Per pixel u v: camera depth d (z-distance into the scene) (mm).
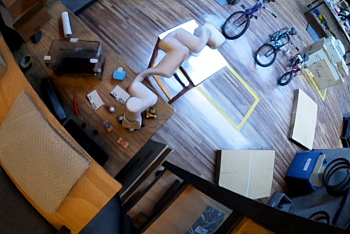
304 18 3232
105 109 1068
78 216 432
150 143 1764
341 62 2245
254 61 2499
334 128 2975
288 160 2455
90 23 1993
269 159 2235
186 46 870
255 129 2347
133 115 828
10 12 835
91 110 1047
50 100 943
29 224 317
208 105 2217
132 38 2099
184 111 2136
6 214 260
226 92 2302
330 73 2515
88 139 1018
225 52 2386
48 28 1021
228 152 2094
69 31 1016
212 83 2269
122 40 2066
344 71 2245
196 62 1338
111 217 866
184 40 855
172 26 2247
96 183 462
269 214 274
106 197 463
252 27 2608
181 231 652
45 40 1009
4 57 418
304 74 2822
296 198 2205
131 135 1087
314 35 3227
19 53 945
